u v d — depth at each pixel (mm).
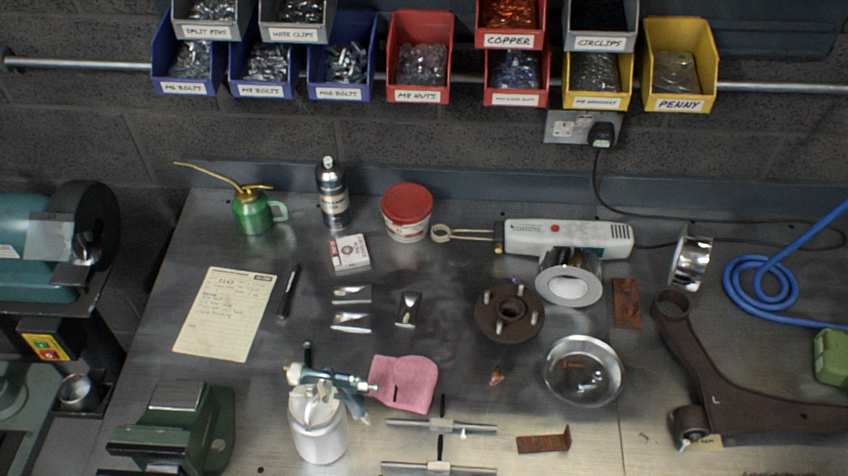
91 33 1385
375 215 1615
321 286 1494
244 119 1527
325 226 1597
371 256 1541
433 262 1528
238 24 1134
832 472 1230
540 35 1102
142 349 1405
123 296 2110
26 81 1492
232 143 1585
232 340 1414
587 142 1445
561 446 1261
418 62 1268
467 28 1298
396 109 1474
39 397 2284
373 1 1270
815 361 1351
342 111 1489
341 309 1456
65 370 2400
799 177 1542
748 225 1578
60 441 2243
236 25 1129
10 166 1699
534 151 1539
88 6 1338
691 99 1176
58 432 2262
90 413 1702
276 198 1653
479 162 1577
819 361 1329
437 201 1639
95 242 1447
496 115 1469
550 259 1382
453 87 1421
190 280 1509
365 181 1620
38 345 1552
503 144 1530
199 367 1378
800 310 1437
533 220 1516
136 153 1632
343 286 1485
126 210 1794
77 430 2265
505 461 1250
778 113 1413
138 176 1693
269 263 1534
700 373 1312
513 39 1111
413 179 1604
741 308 1442
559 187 1589
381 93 1444
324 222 1587
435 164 1591
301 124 1526
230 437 1266
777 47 1283
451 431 1285
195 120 1540
